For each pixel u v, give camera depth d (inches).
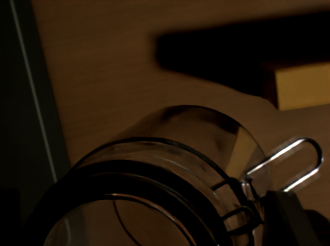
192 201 7.09
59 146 14.31
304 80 12.84
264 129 14.64
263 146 14.70
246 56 14.38
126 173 7.01
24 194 14.42
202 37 14.26
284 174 14.82
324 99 12.92
